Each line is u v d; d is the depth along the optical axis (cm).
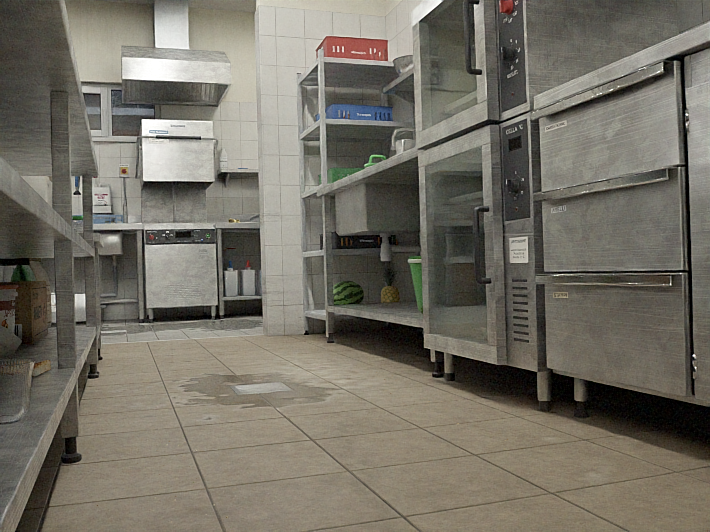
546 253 193.7
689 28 229.6
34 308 226.7
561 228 186.7
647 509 118.7
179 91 690.7
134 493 136.6
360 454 161.5
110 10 685.5
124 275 687.3
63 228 137.8
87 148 232.4
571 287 183.3
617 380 166.9
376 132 458.1
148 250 622.4
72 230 162.7
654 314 154.6
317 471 148.8
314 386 258.1
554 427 181.5
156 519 121.7
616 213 165.6
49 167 269.4
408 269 463.9
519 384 248.3
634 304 160.6
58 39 124.4
